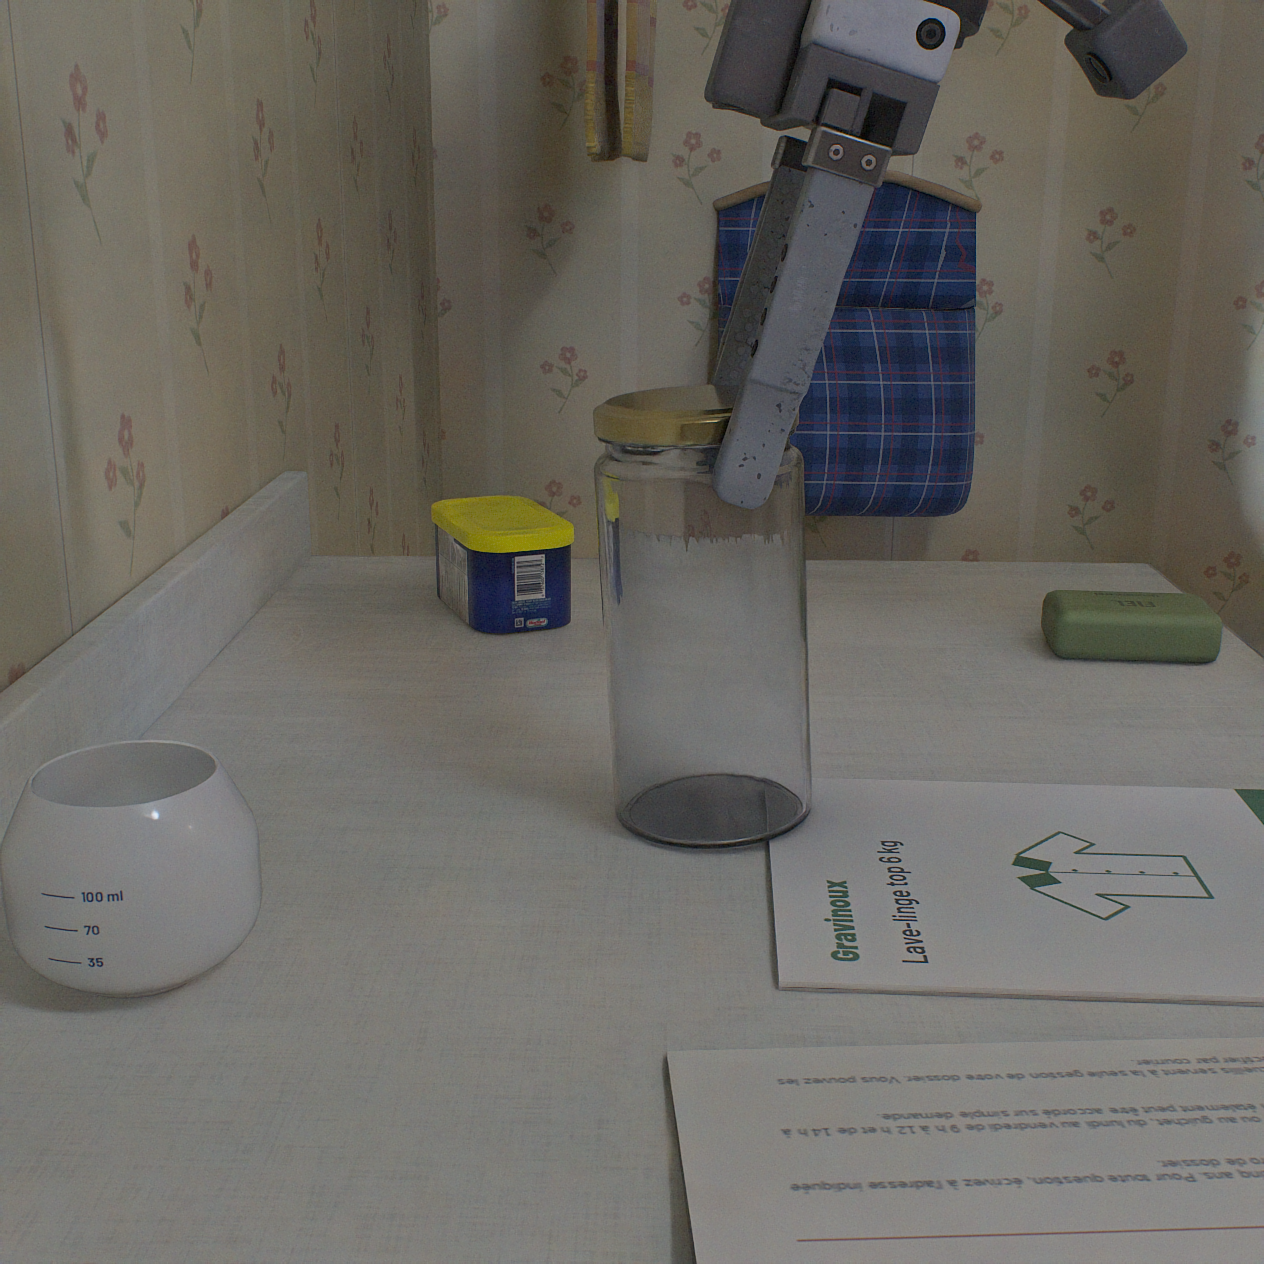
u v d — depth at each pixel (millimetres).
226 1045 391
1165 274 1457
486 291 1476
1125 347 1477
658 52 1412
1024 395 1492
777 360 441
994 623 763
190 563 668
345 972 427
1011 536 1532
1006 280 1462
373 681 671
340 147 1032
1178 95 1412
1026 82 1412
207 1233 322
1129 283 1460
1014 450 1507
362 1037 395
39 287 538
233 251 779
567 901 469
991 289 1465
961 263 1441
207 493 739
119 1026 400
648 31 1054
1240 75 1406
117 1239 320
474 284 1474
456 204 1454
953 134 1426
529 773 569
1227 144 1423
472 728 615
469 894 474
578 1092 372
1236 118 1416
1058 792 546
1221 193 1435
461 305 1480
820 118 428
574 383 1499
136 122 634
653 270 1467
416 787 556
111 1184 337
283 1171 342
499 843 510
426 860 497
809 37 430
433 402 1462
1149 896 468
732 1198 325
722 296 1440
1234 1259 305
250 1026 400
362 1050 389
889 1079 372
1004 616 775
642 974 427
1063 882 477
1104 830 515
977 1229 314
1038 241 1451
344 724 619
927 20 423
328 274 1000
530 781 562
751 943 444
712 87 452
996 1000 414
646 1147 351
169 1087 373
